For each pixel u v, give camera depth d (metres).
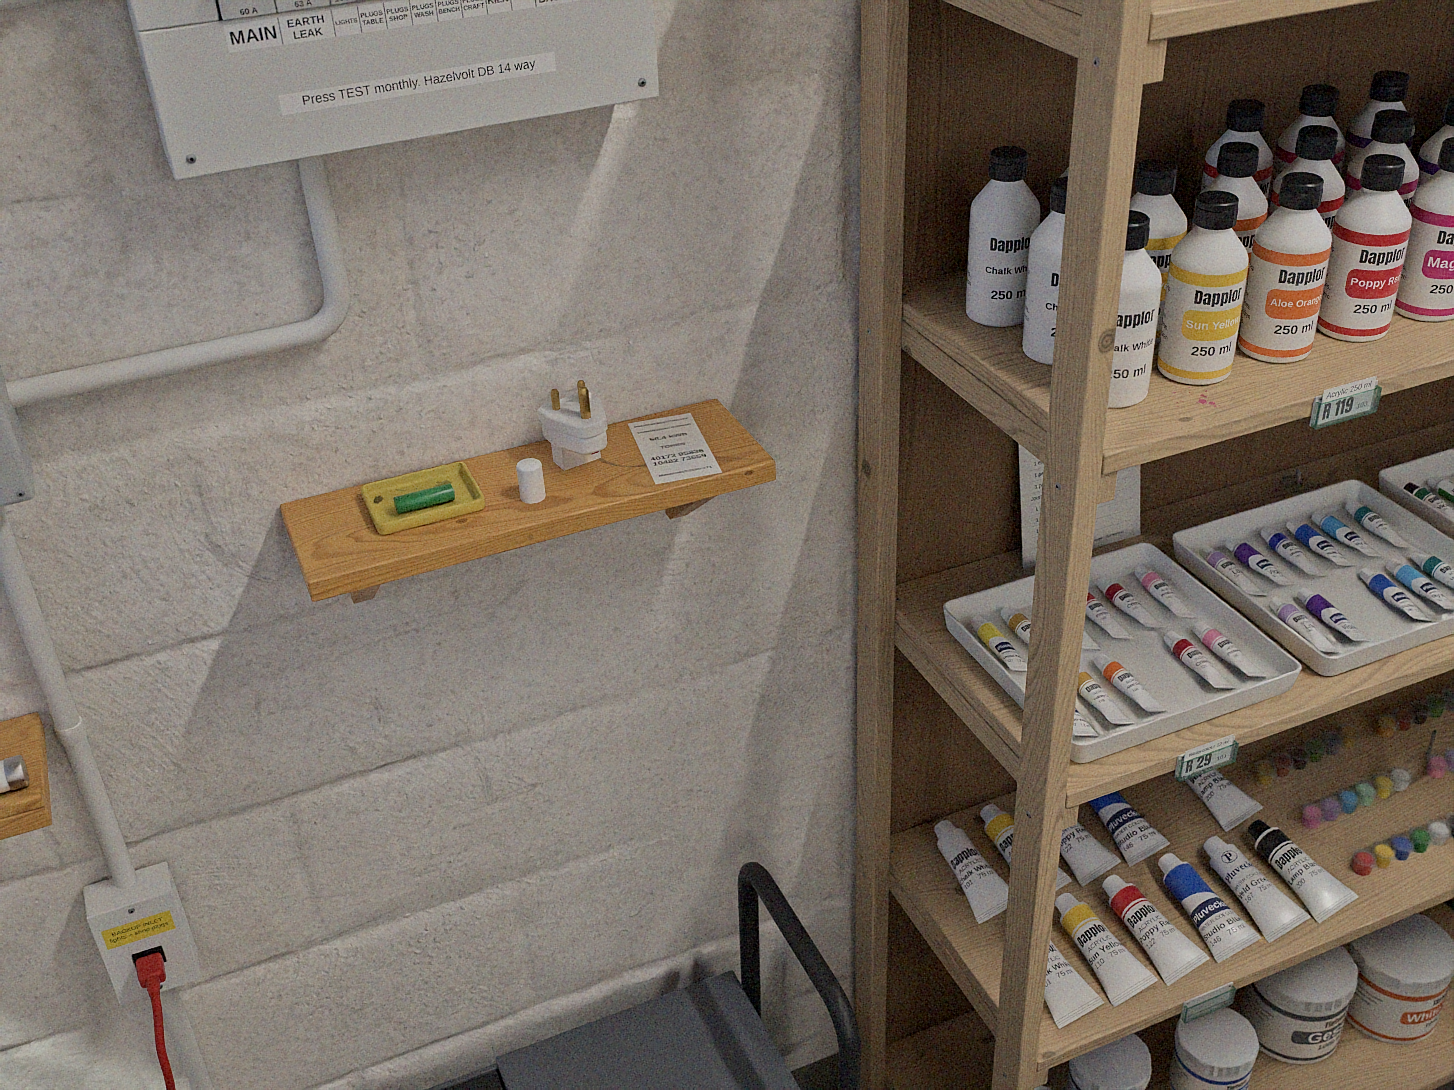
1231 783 1.801
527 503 1.260
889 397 1.413
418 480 1.289
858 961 1.879
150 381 1.188
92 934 1.368
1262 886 1.660
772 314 1.387
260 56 1.032
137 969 1.386
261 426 1.239
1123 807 1.767
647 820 1.646
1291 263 1.188
